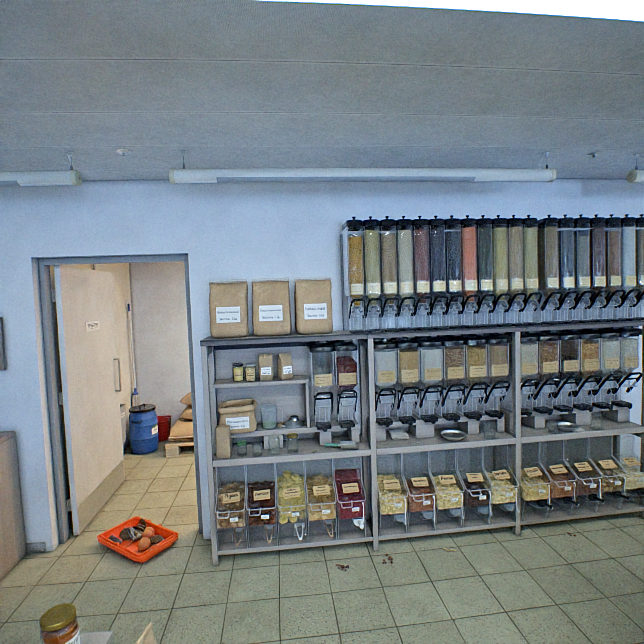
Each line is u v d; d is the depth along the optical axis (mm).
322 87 1636
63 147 2142
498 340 2800
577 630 2011
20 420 2775
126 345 4985
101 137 2037
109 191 2768
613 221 2857
